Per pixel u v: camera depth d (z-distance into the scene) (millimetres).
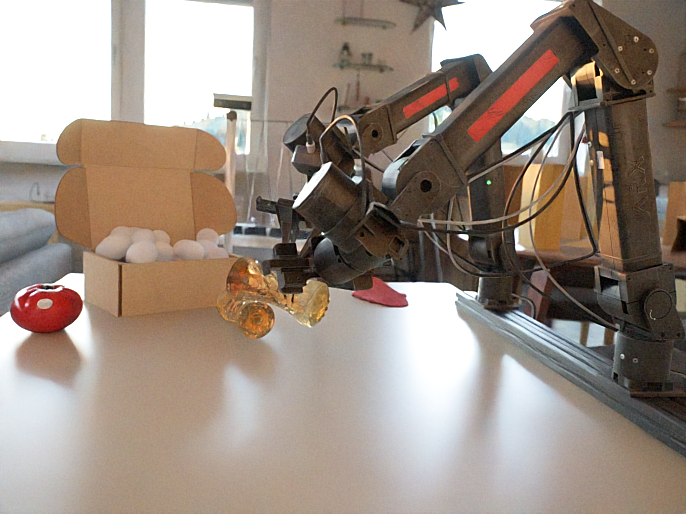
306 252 854
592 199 2599
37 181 4502
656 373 714
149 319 1058
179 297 1131
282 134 4561
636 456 625
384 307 1252
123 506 485
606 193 696
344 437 632
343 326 1082
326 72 4556
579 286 3158
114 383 749
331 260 685
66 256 2089
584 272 3151
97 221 1187
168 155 1284
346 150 967
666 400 704
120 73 4481
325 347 948
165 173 1286
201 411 679
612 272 711
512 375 862
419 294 1408
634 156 673
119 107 4503
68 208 1125
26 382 736
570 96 5087
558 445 641
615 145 668
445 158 633
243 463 566
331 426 658
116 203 1214
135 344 911
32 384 731
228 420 659
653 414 674
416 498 521
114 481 522
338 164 923
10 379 743
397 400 743
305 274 720
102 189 1198
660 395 714
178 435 616
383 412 704
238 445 601
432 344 998
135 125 1221
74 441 591
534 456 612
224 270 1186
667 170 5131
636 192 680
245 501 502
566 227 2465
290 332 1024
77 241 1140
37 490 502
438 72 1015
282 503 502
